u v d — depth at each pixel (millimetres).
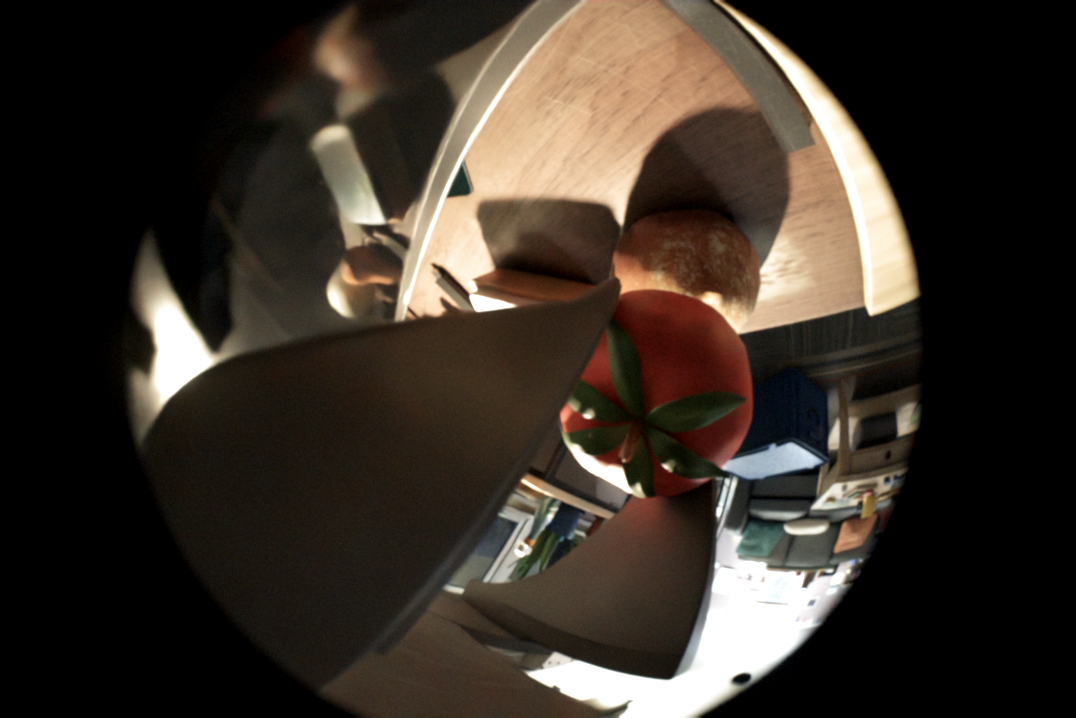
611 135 98
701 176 89
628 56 50
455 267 285
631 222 140
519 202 170
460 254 259
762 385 755
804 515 660
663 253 104
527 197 163
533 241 198
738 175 74
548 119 104
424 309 448
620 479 54
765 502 934
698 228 91
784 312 110
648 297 51
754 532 977
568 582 56
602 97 79
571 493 673
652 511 60
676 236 98
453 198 193
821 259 64
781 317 114
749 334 659
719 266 89
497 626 50
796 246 75
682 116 67
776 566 737
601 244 168
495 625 51
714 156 75
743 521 1019
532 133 116
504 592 67
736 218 94
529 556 730
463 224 217
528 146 126
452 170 98
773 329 570
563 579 58
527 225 186
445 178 100
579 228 166
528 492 790
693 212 101
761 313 126
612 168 116
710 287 93
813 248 65
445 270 301
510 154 136
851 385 358
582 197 143
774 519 926
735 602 1753
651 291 54
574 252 187
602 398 51
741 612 1419
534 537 631
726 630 1137
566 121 101
